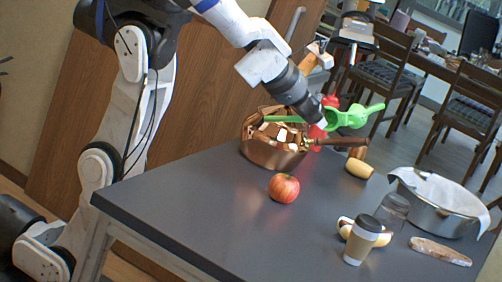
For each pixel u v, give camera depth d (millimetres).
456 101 5933
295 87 1835
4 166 3278
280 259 1695
